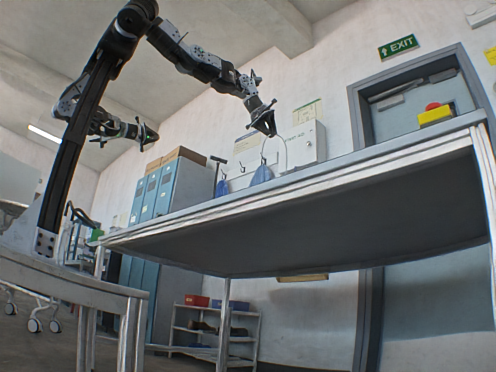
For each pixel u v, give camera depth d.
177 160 2.817
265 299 2.113
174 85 3.983
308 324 1.789
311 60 2.695
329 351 1.603
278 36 2.662
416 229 0.837
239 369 1.992
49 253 0.556
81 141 0.684
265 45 3.255
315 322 1.761
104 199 5.803
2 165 2.332
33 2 2.459
